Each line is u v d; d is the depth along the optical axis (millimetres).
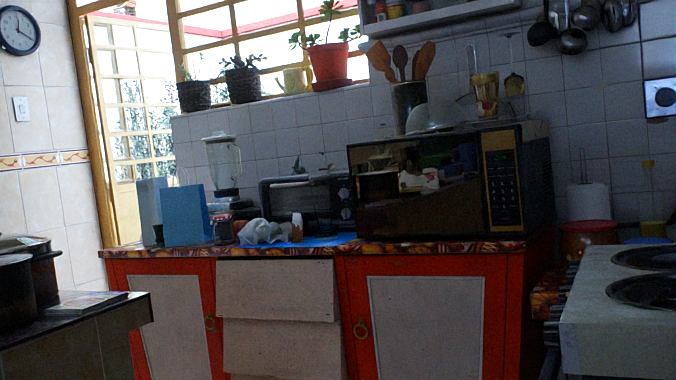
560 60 1889
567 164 1918
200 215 2154
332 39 5890
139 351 2272
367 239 1829
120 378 1268
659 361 819
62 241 2995
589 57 1849
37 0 2961
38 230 2887
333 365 1818
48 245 1407
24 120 2855
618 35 1804
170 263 2140
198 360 2140
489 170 1556
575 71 1873
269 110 2431
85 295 1339
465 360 1660
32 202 2870
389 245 1703
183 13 2757
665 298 912
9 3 2835
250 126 2485
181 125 2662
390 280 1739
